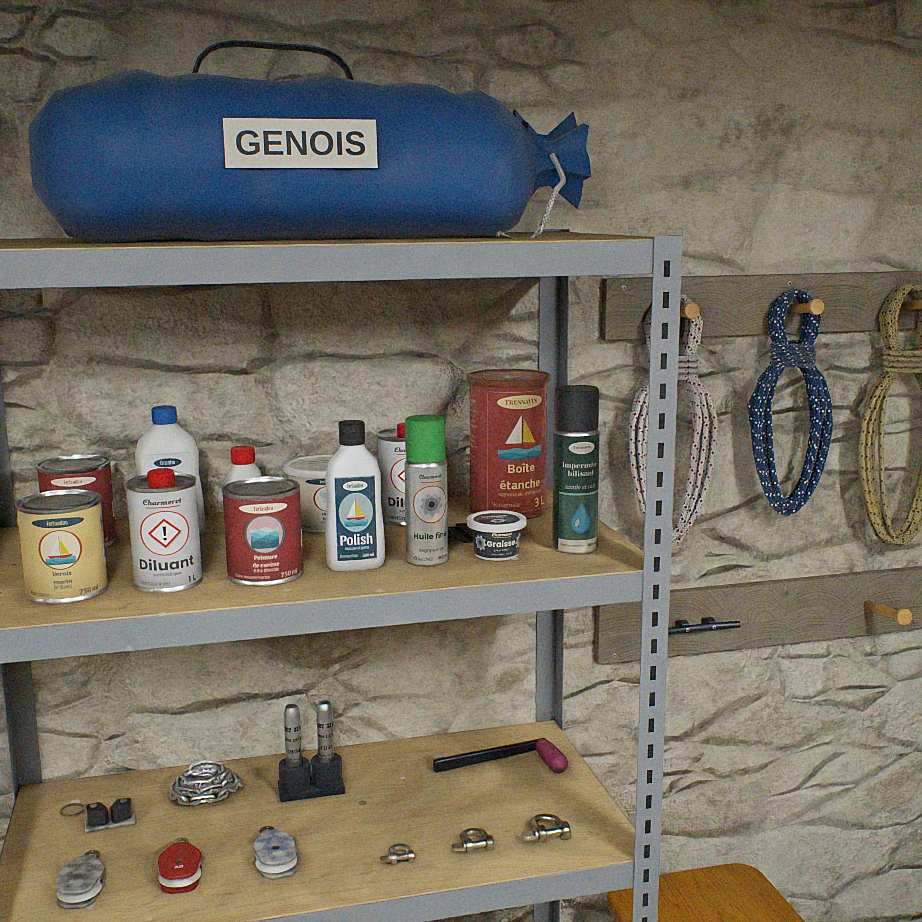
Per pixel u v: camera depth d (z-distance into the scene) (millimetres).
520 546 1555
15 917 1432
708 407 1850
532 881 1511
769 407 1873
